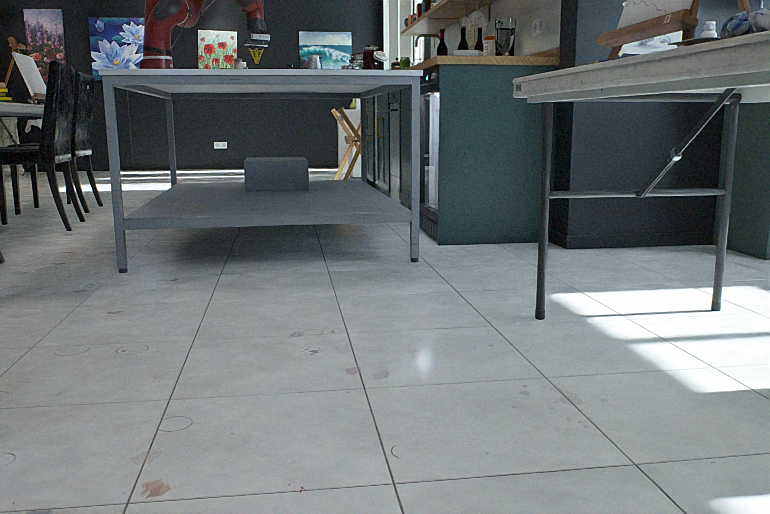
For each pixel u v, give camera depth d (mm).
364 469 1244
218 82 2802
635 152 3336
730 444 1328
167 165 9369
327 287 2623
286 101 9435
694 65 1194
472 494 1158
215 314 2261
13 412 1495
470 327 2103
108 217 4630
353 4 9307
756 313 2238
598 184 3341
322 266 3007
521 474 1223
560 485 1184
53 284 2696
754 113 3126
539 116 3439
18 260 3178
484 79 3365
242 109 9375
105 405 1532
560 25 3364
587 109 3261
